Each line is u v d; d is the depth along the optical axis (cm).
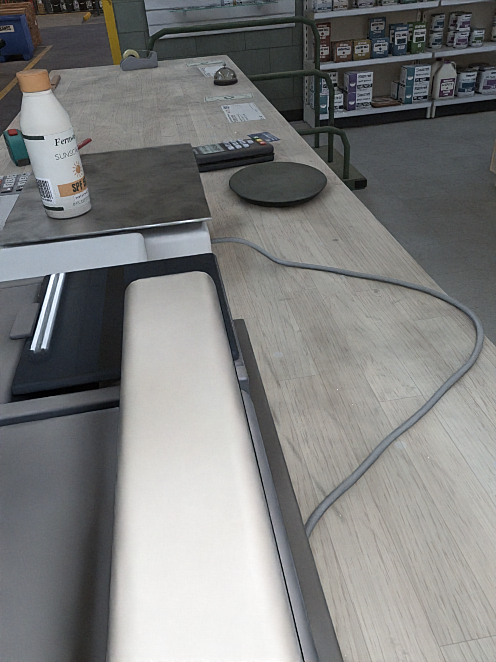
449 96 474.2
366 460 47.8
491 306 233.3
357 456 49.1
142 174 82.8
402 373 58.2
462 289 246.0
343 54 449.8
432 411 53.2
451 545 41.4
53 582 20.1
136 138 142.0
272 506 22.4
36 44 1006.2
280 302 71.5
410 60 488.5
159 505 9.0
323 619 26.5
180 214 69.0
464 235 290.1
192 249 69.0
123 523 8.8
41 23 1437.2
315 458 49.2
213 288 15.1
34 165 66.8
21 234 66.8
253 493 9.2
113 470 24.2
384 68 488.4
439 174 367.0
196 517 8.7
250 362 43.3
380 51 453.5
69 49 1019.5
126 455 10.0
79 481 23.9
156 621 7.4
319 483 46.9
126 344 13.1
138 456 9.9
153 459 9.8
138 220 68.2
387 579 39.6
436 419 52.3
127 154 91.8
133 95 187.0
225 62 231.2
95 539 21.4
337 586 39.3
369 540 42.2
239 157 117.1
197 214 68.6
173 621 7.4
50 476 24.2
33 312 33.9
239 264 81.0
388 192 346.9
